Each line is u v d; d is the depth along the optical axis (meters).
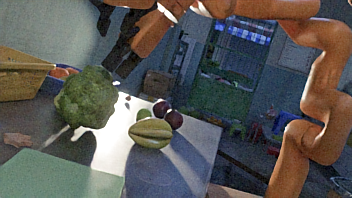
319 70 0.953
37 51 1.282
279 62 5.928
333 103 0.891
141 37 0.728
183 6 0.751
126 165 0.654
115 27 1.958
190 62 6.214
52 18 1.306
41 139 0.643
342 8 5.684
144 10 0.658
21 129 0.659
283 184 0.988
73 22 1.474
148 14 0.731
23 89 0.833
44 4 1.224
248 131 6.130
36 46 1.265
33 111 0.794
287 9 0.839
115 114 1.018
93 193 0.481
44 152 0.590
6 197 0.399
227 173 2.978
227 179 2.821
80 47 1.619
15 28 1.111
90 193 0.478
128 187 0.562
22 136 0.599
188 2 0.754
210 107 6.324
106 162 0.637
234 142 2.911
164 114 1.134
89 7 1.570
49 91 1.013
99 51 1.852
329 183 4.430
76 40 1.556
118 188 0.522
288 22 0.984
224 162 3.903
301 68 5.871
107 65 0.731
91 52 1.757
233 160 2.398
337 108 0.882
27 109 0.794
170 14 0.753
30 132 0.659
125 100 1.273
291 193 0.985
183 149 0.882
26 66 0.782
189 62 6.217
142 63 2.761
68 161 0.559
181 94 6.289
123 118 1.001
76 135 0.729
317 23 0.924
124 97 1.325
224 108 6.280
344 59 0.925
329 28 0.890
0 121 0.663
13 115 0.722
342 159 4.829
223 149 2.555
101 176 0.544
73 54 1.574
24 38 1.177
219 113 6.303
